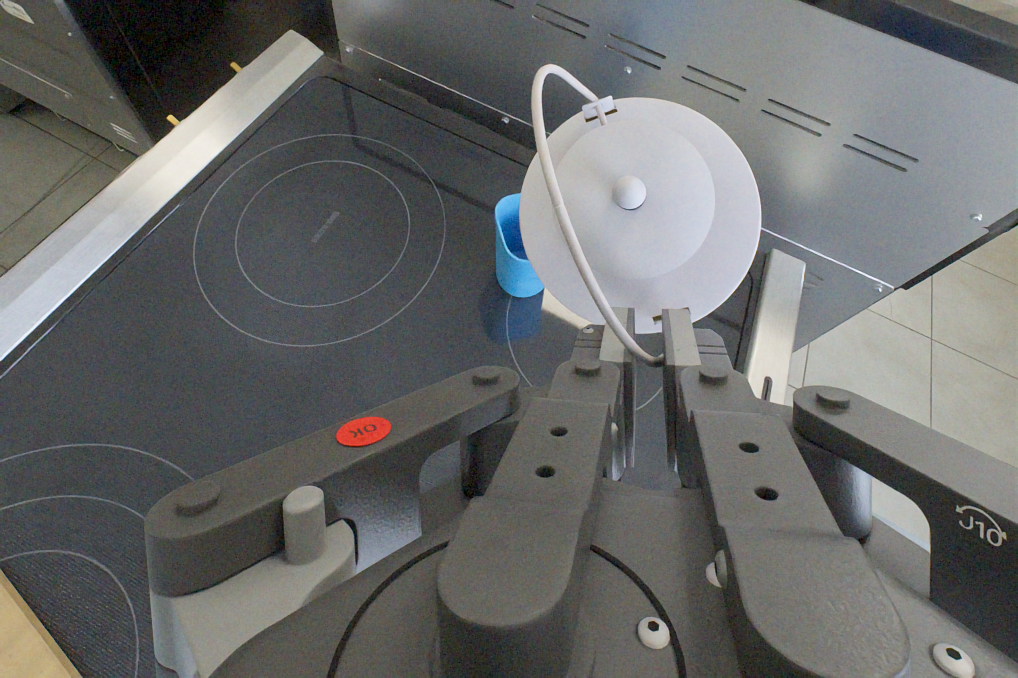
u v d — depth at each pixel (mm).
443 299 520
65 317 467
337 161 593
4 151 1544
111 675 349
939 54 431
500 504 60
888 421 86
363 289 515
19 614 349
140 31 1059
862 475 87
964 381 1532
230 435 433
